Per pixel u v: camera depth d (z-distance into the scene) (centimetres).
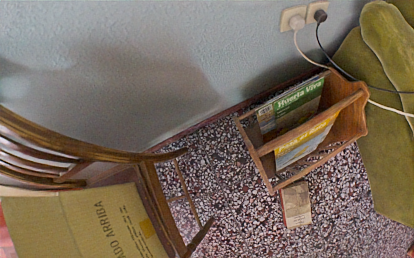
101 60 23.9
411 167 23.0
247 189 77.7
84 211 22.2
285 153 50.8
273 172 67.7
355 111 40.8
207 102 63.2
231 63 44.1
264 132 61.1
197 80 45.9
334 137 62.4
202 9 23.6
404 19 12.1
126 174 44.1
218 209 79.5
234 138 83.2
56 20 11.2
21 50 9.5
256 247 71.1
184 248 42.5
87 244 18.4
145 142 75.7
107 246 22.2
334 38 46.4
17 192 10.8
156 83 39.1
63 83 22.3
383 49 22.5
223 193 80.3
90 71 24.5
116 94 35.2
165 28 24.7
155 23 22.7
